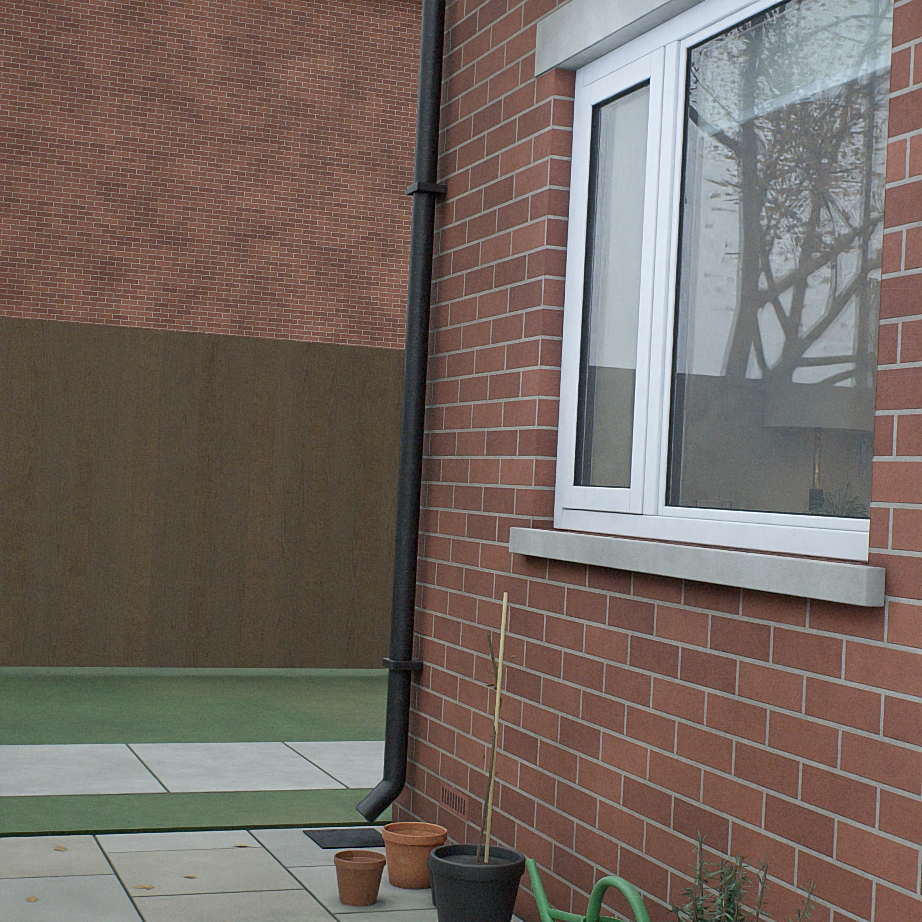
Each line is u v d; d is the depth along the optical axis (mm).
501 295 4158
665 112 3456
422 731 4555
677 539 3301
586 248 3812
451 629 4376
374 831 4645
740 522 3093
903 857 2449
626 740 3348
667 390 3400
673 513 3344
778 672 2809
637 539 3350
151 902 3781
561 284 3910
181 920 3643
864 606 2579
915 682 2444
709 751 3021
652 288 3466
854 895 2562
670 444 3395
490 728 4069
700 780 3047
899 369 2525
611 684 3429
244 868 4149
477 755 4144
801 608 2751
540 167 3957
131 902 3787
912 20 2542
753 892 2848
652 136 3497
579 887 3525
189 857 4237
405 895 3961
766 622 2855
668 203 3423
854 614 2604
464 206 4460
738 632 2945
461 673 4286
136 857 4208
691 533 3246
